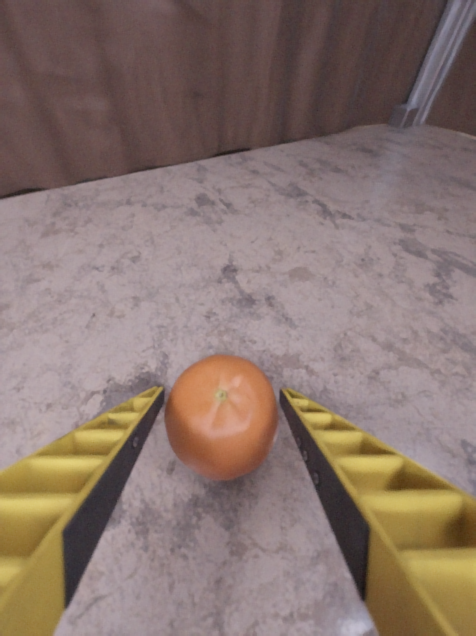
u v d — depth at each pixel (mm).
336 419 109
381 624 51
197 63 362
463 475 147
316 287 245
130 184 387
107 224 316
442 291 241
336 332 211
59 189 377
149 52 332
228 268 263
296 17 385
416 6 445
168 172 415
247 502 139
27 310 227
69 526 55
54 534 52
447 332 211
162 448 156
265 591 118
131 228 310
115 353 198
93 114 344
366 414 169
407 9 446
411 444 157
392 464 80
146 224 316
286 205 345
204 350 200
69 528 55
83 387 181
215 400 124
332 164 435
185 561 124
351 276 255
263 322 218
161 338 207
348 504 64
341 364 192
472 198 358
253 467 126
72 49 297
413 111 544
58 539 52
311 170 419
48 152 347
